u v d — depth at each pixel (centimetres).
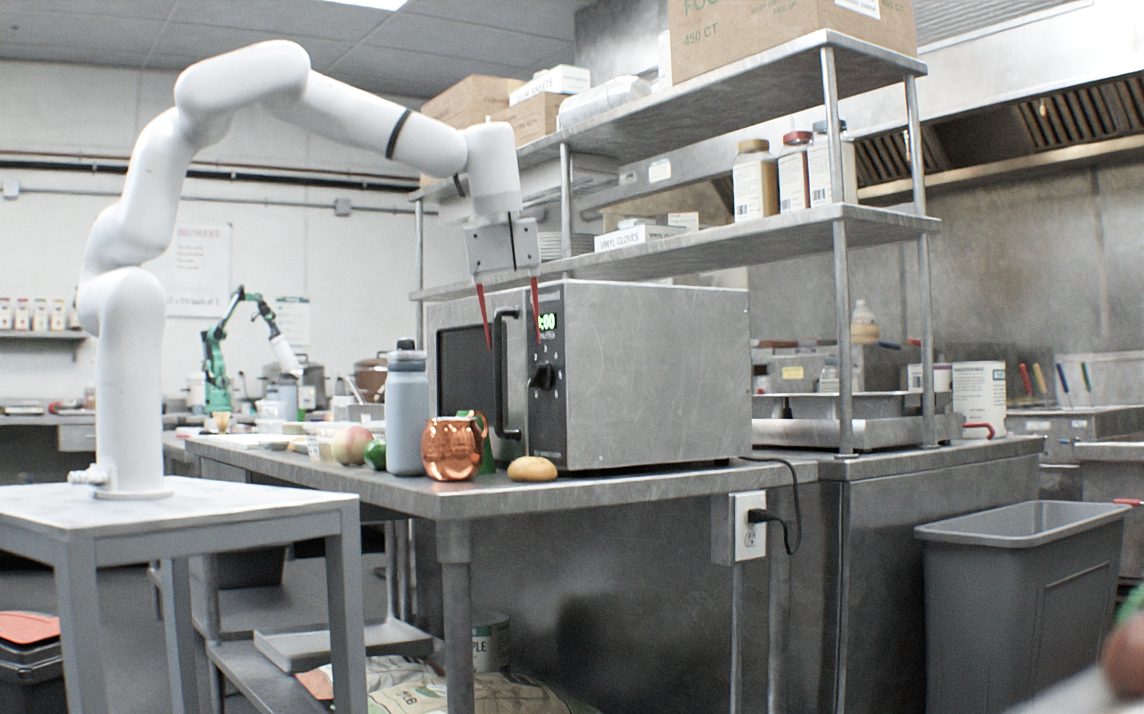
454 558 140.4
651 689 220.9
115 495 122.7
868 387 438.4
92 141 587.1
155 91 610.5
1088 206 407.9
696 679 207.6
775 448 215.0
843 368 177.9
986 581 163.3
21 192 561.2
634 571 227.9
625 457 159.4
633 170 503.9
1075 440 331.7
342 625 132.1
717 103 222.3
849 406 177.4
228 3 511.3
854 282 535.4
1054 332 425.0
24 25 505.4
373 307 688.0
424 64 639.9
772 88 209.6
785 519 175.2
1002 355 427.5
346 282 678.3
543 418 160.1
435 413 194.0
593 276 270.6
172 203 132.0
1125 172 389.9
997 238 453.5
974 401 213.7
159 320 129.1
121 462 124.5
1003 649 159.5
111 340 125.0
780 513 175.4
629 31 506.9
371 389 634.5
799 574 183.3
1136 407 348.2
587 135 252.2
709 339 170.0
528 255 148.0
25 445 556.1
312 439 192.6
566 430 154.4
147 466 126.4
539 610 263.2
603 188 283.2
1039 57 302.7
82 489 134.5
